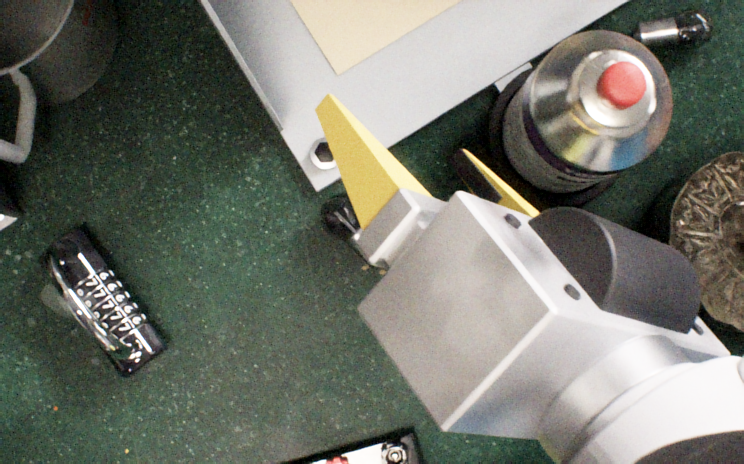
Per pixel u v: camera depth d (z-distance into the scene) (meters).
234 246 0.690
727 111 0.695
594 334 0.378
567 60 0.530
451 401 0.371
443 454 0.685
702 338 0.448
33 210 0.690
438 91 0.688
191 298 0.689
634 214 0.692
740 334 0.689
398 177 0.417
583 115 0.520
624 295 0.390
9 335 0.687
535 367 0.373
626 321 0.394
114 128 0.692
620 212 0.692
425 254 0.387
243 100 0.694
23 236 0.689
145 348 0.657
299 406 0.686
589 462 0.366
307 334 0.688
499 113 0.664
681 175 0.673
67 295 0.605
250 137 0.693
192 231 0.690
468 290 0.374
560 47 0.541
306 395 0.687
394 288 0.393
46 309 0.688
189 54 0.695
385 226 0.398
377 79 0.688
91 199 0.691
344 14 0.689
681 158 0.694
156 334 0.668
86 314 0.606
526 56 0.690
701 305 0.633
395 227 0.395
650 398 0.364
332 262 0.690
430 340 0.380
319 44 0.688
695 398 0.362
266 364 0.687
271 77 0.688
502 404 0.379
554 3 0.691
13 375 0.686
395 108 0.688
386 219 0.398
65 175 0.691
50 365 0.686
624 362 0.389
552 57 0.540
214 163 0.692
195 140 0.692
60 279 0.608
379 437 0.686
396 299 0.391
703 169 0.631
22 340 0.687
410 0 0.690
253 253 0.690
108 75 0.694
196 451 0.685
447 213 0.385
